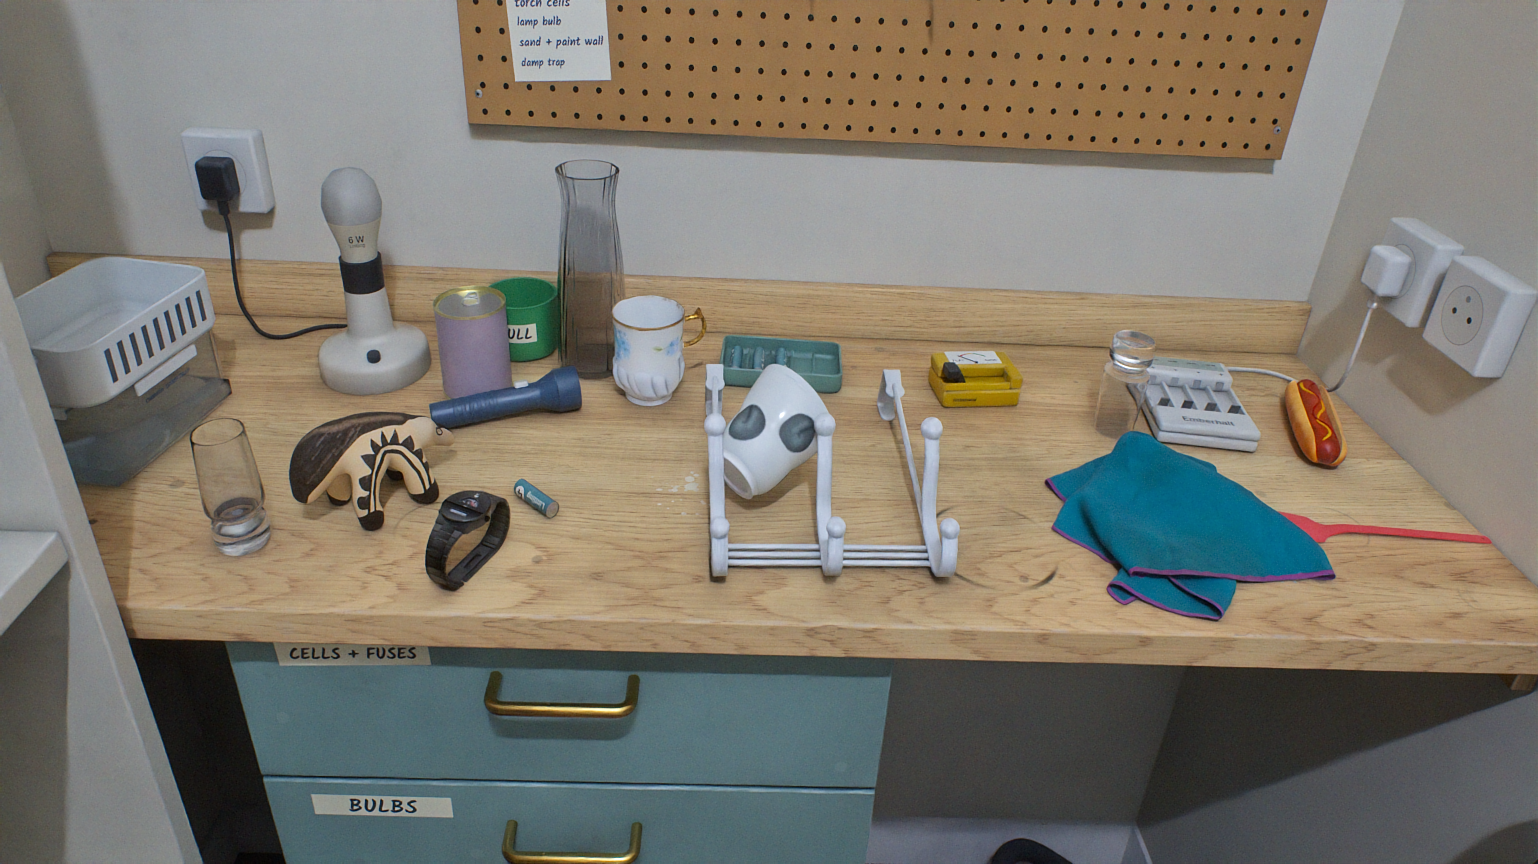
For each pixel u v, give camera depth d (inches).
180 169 42.88
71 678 27.86
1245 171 43.58
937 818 63.08
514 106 40.91
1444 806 37.01
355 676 32.10
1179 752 57.91
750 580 31.37
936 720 59.08
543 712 30.88
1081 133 41.76
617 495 34.91
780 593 30.91
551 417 39.13
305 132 42.21
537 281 44.15
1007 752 60.44
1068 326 46.24
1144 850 61.83
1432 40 38.72
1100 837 63.83
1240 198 44.15
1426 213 38.80
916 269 45.53
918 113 41.27
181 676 56.32
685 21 39.44
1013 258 45.34
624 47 39.87
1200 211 44.41
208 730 58.61
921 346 46.00
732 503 34.83
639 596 30.49
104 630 27.15
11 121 41.74
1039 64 40.41
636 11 39.24
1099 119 41.50
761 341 44.06
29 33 40.18
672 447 37.71
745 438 32.51
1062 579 32.14
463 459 36.36
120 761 29.42
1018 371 41.32
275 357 42.19
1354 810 42.14
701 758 34.10
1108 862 65.01
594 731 33.42
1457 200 37.18
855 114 41.26
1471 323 34.87
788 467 33.19
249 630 29.61
